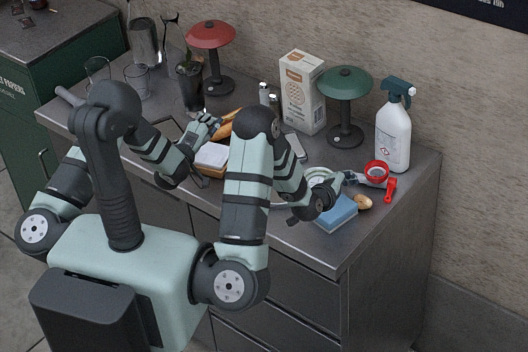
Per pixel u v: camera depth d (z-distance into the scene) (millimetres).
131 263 1396
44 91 2466
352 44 2023
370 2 1903
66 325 1319
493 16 1701
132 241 1411
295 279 1941
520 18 1662
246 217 1400
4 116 2720
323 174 1989
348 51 2047
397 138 1911
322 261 1782
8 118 2708
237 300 1388
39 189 2909
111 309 1291
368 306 2033
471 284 2274
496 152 1923
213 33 2170
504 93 1805
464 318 2363
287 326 2113
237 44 2323
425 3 1796
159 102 2296
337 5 1978
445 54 1849
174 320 1409
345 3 1957
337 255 1792
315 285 1896
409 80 1969
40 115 2292
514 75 1759
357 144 2073
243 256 1390
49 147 2627
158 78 2392
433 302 2416
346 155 2057
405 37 1897
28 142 2717
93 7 2591
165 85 2360
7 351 2758
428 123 2013
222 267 1399
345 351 2029
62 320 1313
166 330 1437
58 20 2541
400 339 2381
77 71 2545
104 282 1351
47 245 1507
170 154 1759
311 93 2031
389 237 1961
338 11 1988
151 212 2242
